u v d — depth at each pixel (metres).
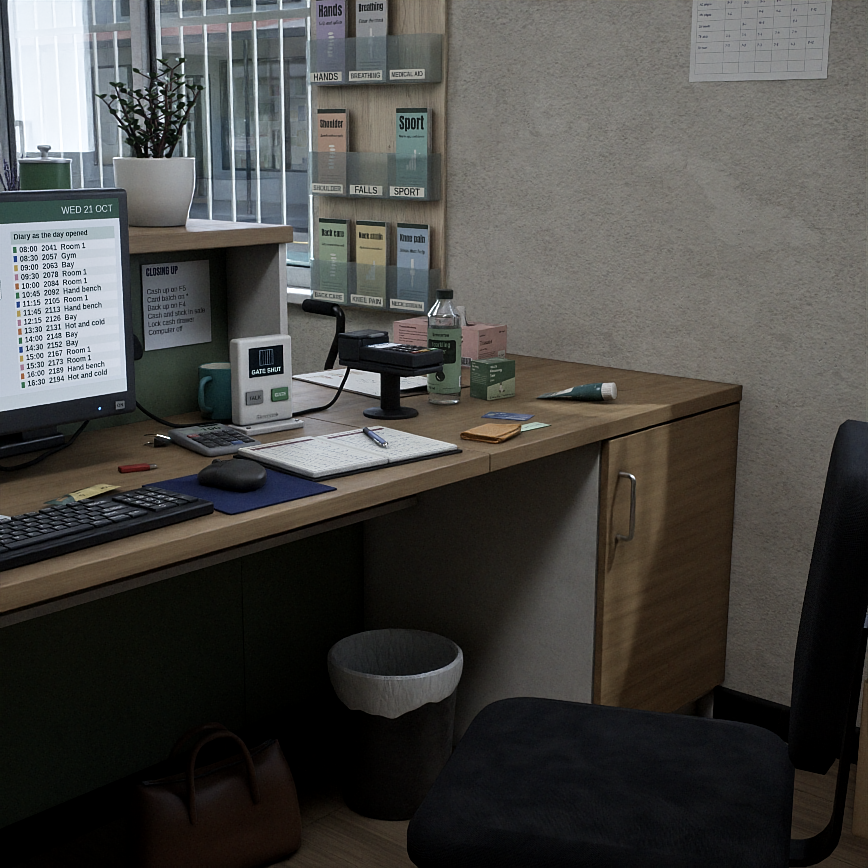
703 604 2.796
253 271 2.451
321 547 2.802
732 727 1.831
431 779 2.509
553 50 2.956
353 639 2.616
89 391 1.985
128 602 2.445
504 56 3.044
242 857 2.303
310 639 2.818
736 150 2.708
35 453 2.160
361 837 2.448
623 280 2.933
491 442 2.246
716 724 1.840
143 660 2.491
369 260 3.364
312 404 2.561
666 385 2.773
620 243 2.923
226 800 2.286
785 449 2.744
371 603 2.910
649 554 2.601
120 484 1.973
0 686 2.268
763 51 2.634
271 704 2.760
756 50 2.643
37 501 1.880
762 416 2.766
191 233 2.234
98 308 1.975
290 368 2.349
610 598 2.518
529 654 2.638
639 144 2.852
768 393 2.748
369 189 3.303
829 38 2.544
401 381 2.783
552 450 2.304
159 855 2.211
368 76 3.246
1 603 1.532
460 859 1.539
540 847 1.530
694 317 2.832
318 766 2.721
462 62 3.125
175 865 2.225
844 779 1.598
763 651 2.854
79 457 2.135
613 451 2.451
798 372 2.697
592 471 2.467
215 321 2.500
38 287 1.895
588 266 2.987
